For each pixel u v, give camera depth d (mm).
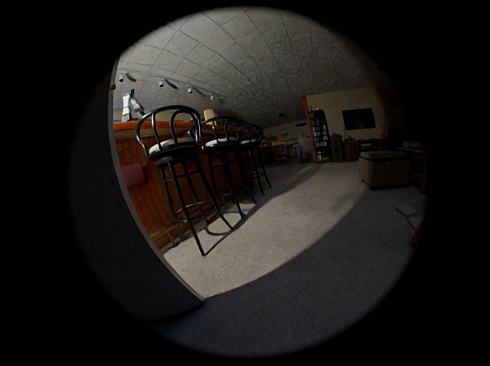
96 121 122
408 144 506
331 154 2889
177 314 254
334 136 2428
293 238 661
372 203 665
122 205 191
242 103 2771
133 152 609
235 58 1090
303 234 668
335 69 1251
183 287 278
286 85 2042
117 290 141
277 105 3272
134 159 648
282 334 169
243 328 214
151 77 906
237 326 224
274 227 829
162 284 239
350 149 2213
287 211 1007
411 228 258
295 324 195
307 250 533
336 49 738
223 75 1449
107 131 149
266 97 2609
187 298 283
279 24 510
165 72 947
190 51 762
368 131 2072
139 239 214
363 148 2044
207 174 1320
